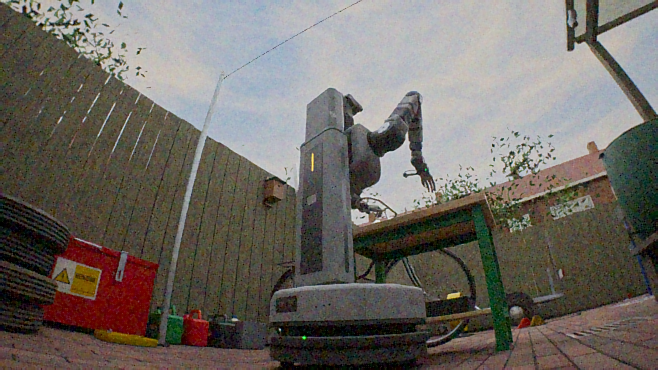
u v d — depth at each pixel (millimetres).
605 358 340
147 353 802
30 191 1272
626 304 1876
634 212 1221
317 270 871
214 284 2186
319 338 675
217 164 2625
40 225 633
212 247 2296
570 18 1862
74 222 1456
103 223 1615
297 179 3503
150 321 1507
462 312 1039
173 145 2274
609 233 3995
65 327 1071
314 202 1007
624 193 1290
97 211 1603
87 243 1111
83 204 1536
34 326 570
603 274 3810
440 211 1197
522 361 534
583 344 566
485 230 1072
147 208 1922
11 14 1285
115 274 1214
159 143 2164
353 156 1149
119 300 1184
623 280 3558
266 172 3171
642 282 3323
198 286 2060
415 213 1264
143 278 1330
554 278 4334
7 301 493
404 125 1184
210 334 1729
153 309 1703
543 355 542
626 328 573
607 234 4014
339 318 690
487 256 1024
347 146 1133
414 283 1825
